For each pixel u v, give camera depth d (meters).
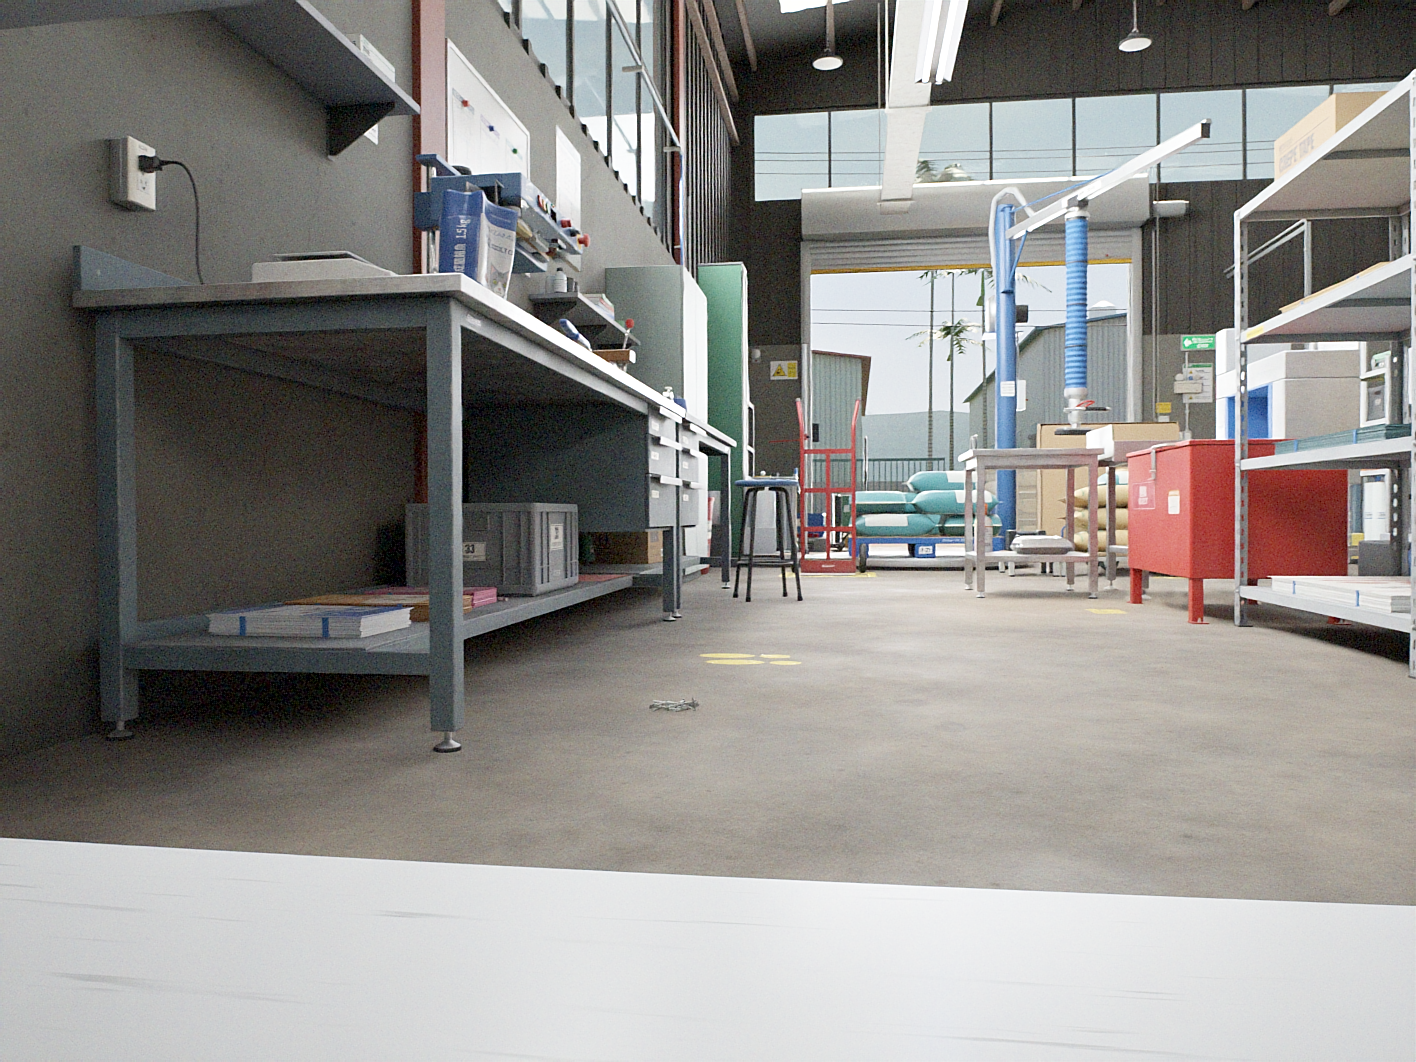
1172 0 11.473
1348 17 11.207
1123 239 11.499
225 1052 0.325
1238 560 3.559
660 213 7.975
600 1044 0.330
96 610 1.894
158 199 2.066
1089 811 1.369
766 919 0.433
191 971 0.383
